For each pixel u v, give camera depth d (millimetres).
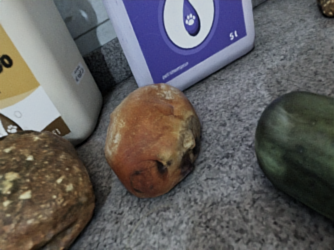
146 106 176
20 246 150
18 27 237
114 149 177
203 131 218
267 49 281
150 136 164
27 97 268
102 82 435
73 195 174
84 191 180
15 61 248
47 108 277
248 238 129
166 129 166
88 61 413
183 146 168
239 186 156
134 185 172
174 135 165
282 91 210
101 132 315
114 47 409
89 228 190
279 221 129
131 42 252
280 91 212
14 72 253
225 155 183
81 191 179
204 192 166
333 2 263
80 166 195
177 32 256
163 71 272
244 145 182
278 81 224
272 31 312
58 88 274
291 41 270
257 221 134
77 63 333
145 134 164
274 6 379
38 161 176
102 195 214
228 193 156
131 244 160
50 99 273
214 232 140
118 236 170
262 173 156
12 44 239
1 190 152
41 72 259
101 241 174
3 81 256
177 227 154
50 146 195
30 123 284
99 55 411
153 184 167
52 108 278
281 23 319
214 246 134
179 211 163
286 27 303
